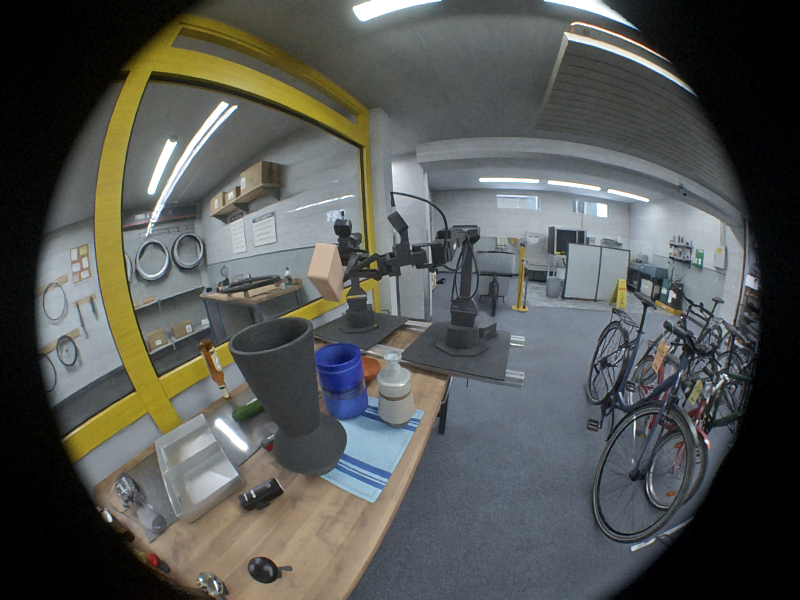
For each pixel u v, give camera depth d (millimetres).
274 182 1908
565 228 4278
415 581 417
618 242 4490
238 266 2712
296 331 376
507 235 6281
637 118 483
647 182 1250
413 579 428
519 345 834
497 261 3318
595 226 4935
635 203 3712
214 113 916
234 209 2382
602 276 3406
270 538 199
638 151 1030
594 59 274
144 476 175
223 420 476
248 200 2159
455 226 727
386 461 410
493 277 3231
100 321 1197
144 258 1983
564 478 768
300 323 368
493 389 1709
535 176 4096
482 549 531
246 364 248
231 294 2010
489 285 3433
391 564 510
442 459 1120
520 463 975
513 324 2973
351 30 504
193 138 1083
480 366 676
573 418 1180
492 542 554
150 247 2065
